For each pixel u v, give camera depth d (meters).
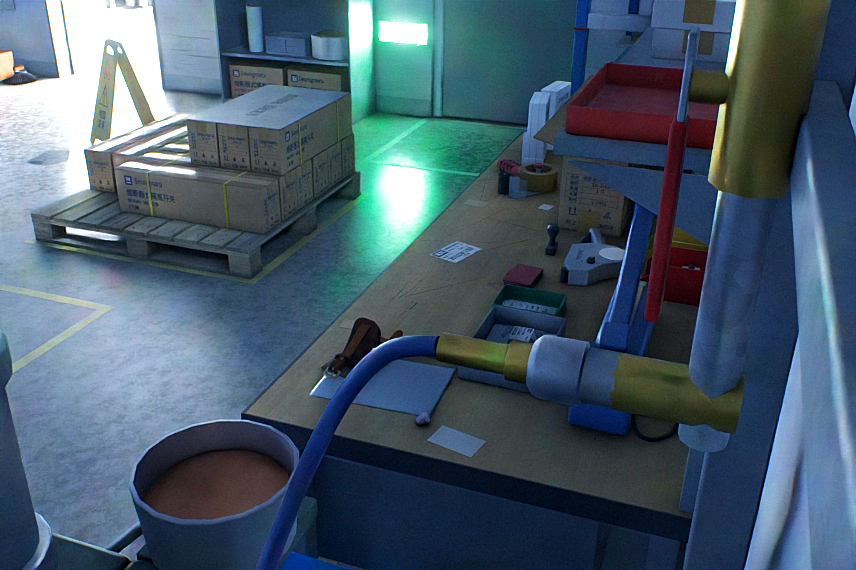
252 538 0.481
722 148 0.310
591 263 1.733
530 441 1.252
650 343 1.521
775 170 0.304
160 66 6.407
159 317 3.172
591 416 1.254
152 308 3.237
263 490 0.509
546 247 1.868
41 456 2.413
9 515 0.455
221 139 3.666
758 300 0.397
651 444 1.250
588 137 1.011
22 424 2.551
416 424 1.275
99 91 5.070
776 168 0.303
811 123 0.287
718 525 0.453
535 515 1.294
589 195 1.948
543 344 0.374
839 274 0.177
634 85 1.238
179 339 3.025
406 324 1.573
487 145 5.247
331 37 5.479
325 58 5.536
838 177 0.235
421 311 1.620
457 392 1.368
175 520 0.464
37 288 3.378
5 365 0.435
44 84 6.575
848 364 0.144
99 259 3.637
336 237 3.891
